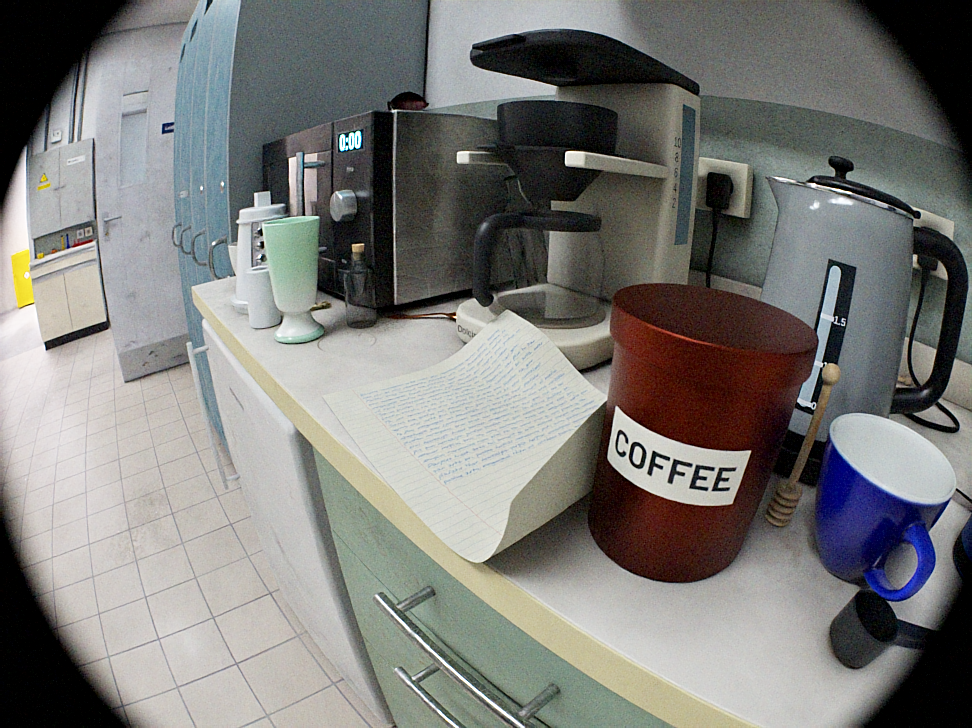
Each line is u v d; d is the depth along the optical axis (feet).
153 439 5.842
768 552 0.751
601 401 1.327
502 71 1.522
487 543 0.803
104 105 5.257
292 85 2.602
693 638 0.594
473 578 0.813
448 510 0.892
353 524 1.392
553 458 0.707
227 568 3.916
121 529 3.994
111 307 6.868
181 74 4.051
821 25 1.310
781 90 1.633
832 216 0.815
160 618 3.075
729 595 0.667
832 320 0.857
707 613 0.637
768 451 0.609
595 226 1.506
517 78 2.736
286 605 3.644
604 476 0.769
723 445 0.592
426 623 1.224
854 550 0.570
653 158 1.536
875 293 0.783
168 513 4.466
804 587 0.649
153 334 7.758
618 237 1.756
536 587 0.718
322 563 1.786
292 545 2.157
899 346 0.821
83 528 3.778
